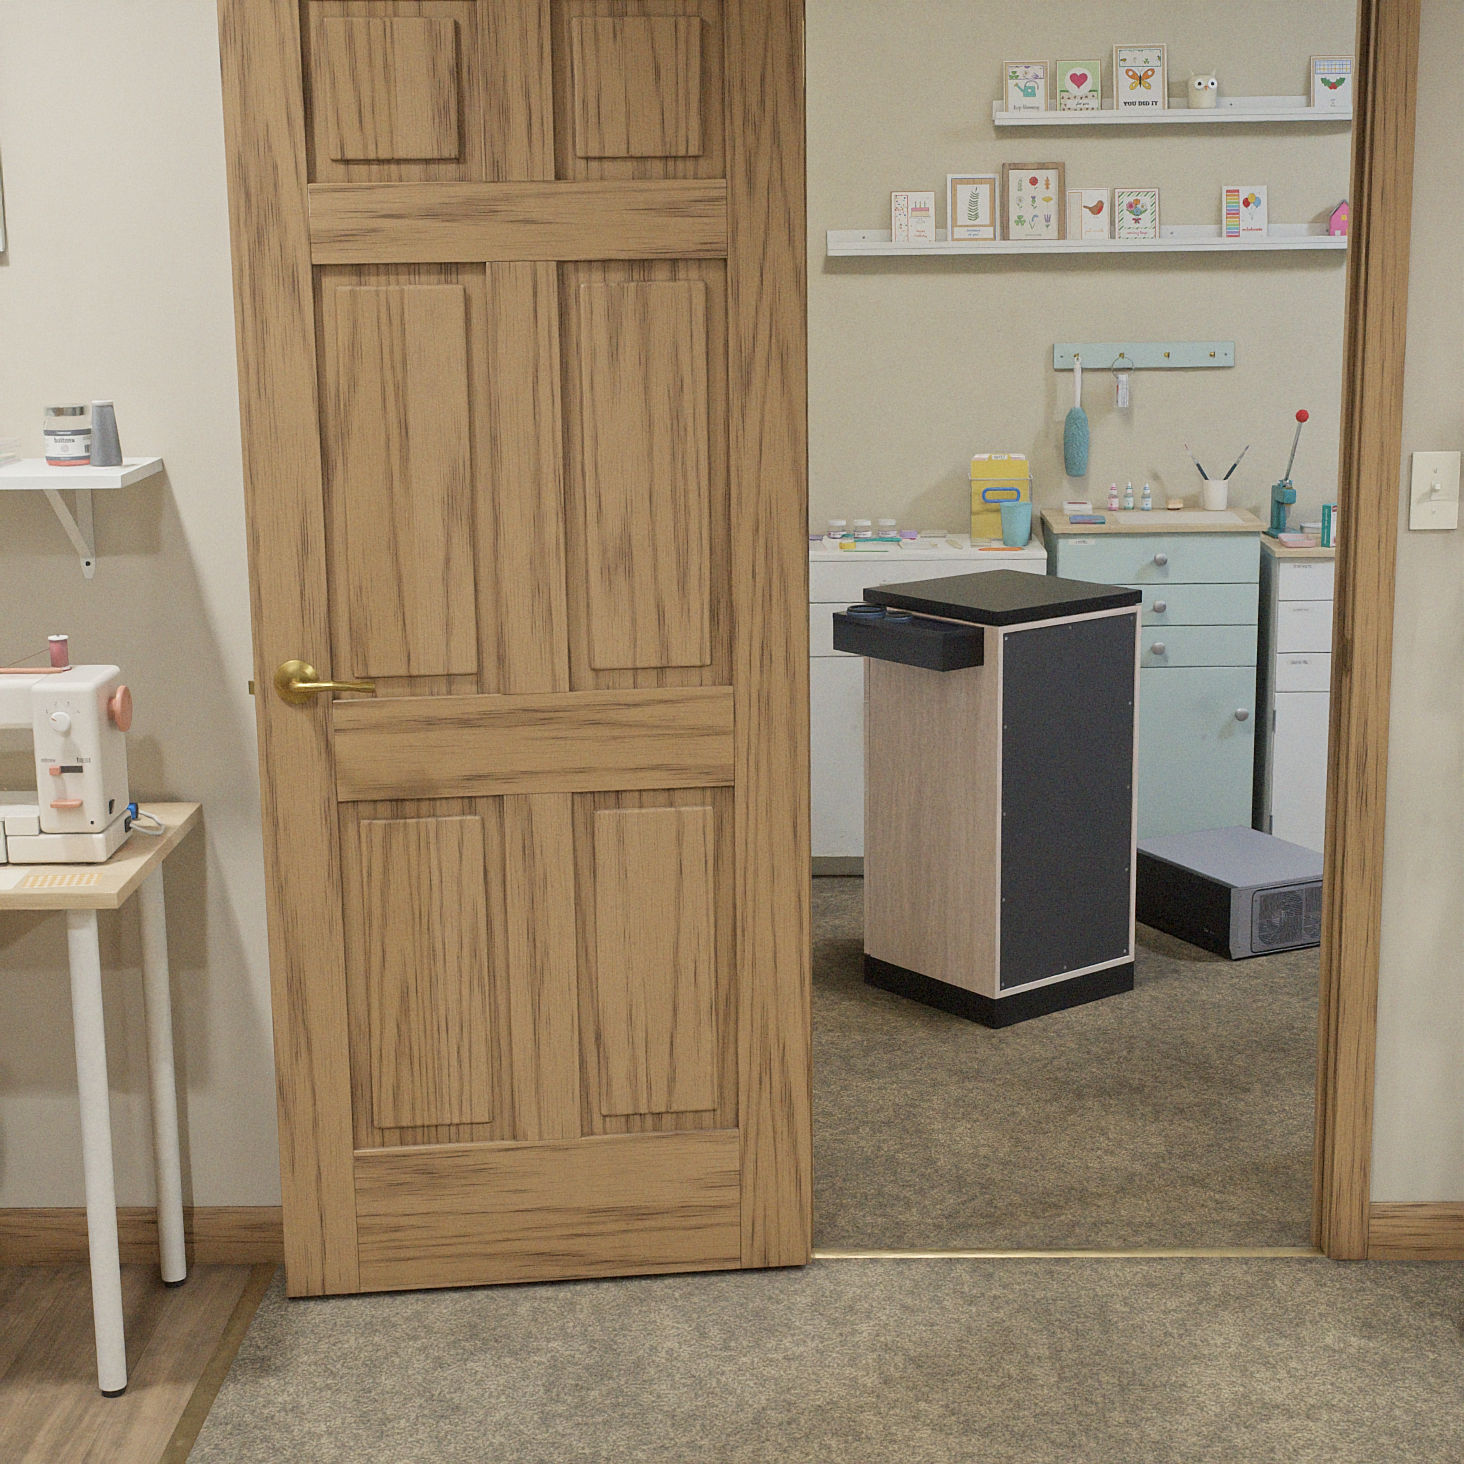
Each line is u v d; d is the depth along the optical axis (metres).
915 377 6.243
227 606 3.782
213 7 3.600
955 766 5.029
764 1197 3.898
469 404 3.604
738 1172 3.884
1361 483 3.696
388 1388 3.569
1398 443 3.682
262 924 3.885
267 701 3.647
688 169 3.573
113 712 3.483
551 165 3.539
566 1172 3.851
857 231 6.161
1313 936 5.552
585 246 3.567
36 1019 3.925
